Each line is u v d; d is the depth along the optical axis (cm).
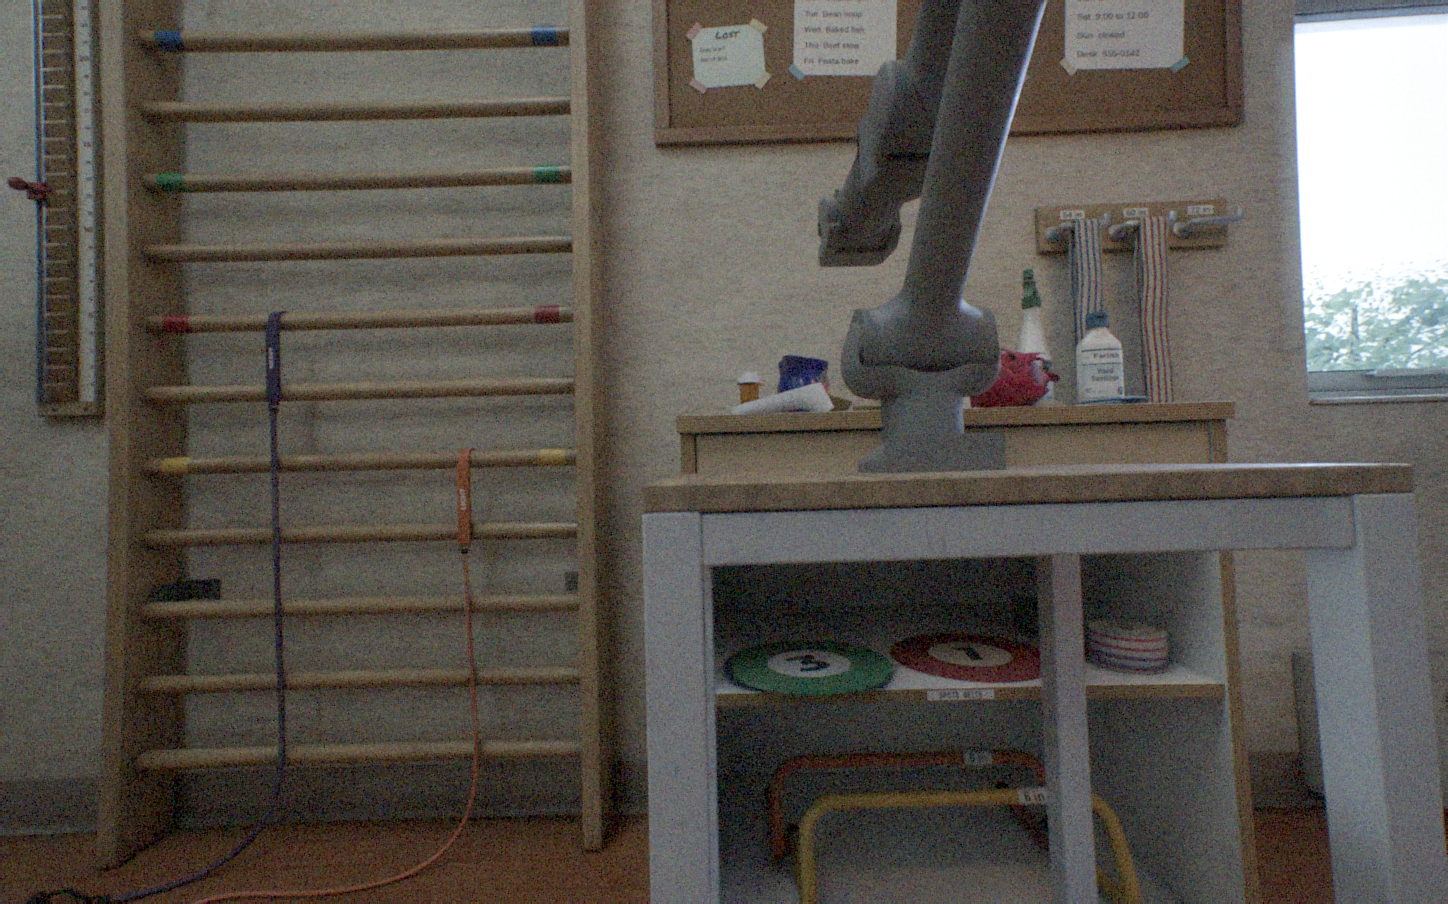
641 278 129.7
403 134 131.6
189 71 132.7
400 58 132.2
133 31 121.4
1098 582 103.7
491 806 125.7
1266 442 126.6
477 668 118.1
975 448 45.2
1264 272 127.9
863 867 93.6
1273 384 127.0
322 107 121.2
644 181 130.4
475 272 130.3
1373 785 33.5
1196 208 126.6
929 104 45.4
